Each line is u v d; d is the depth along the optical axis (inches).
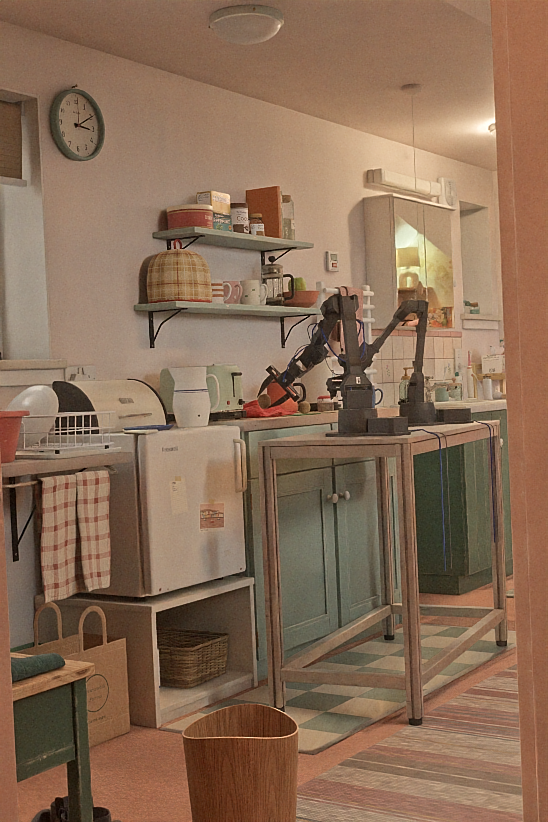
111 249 163.79
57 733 86.57
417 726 135.12
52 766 85.96
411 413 166.28
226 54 167.31
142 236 169.36
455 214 256.49
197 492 146.96
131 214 167.48
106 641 140.26
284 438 146.30
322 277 210.02
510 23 49.00
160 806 113.40
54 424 138.72
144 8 145.51
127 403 150.14
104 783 120.76
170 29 154.49
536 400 49.07
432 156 247.85
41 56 153.47
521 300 49.25
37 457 131.20
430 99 199.93
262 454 142.10
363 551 181.73
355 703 146.18
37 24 149.94
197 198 176.37
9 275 156.83
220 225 177.61
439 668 142.83
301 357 158.69
